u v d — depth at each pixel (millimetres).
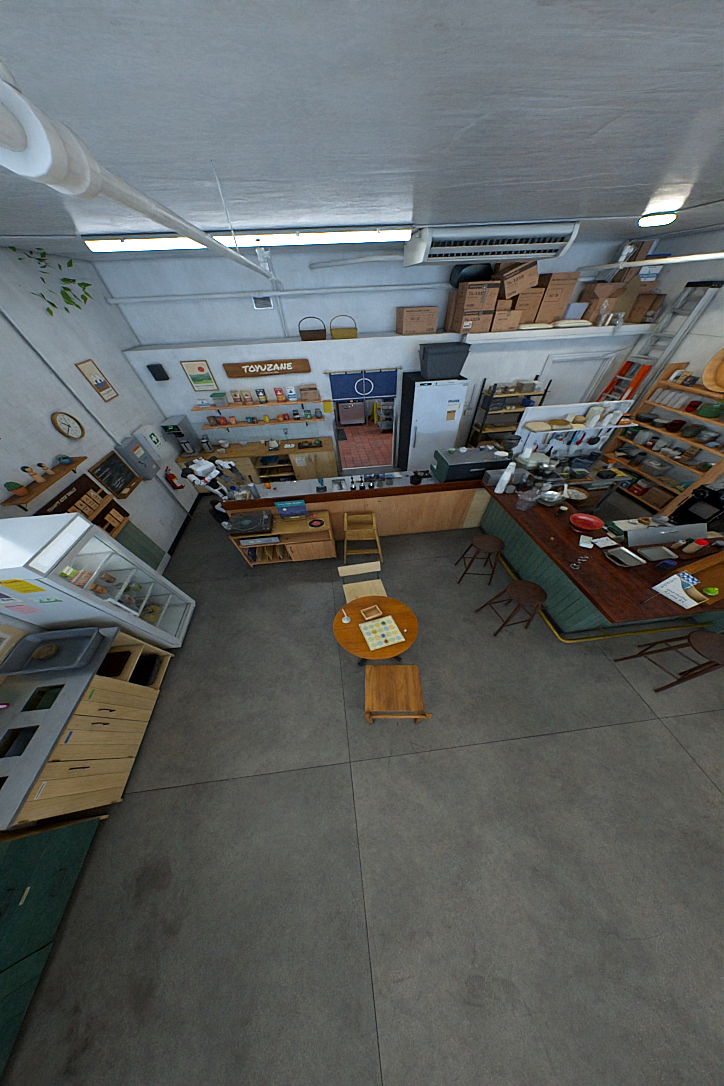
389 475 3929
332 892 1717
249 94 757
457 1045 1357
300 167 1203
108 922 1663
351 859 1814
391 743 2272
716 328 3496
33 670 1874
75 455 2804
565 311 4069
